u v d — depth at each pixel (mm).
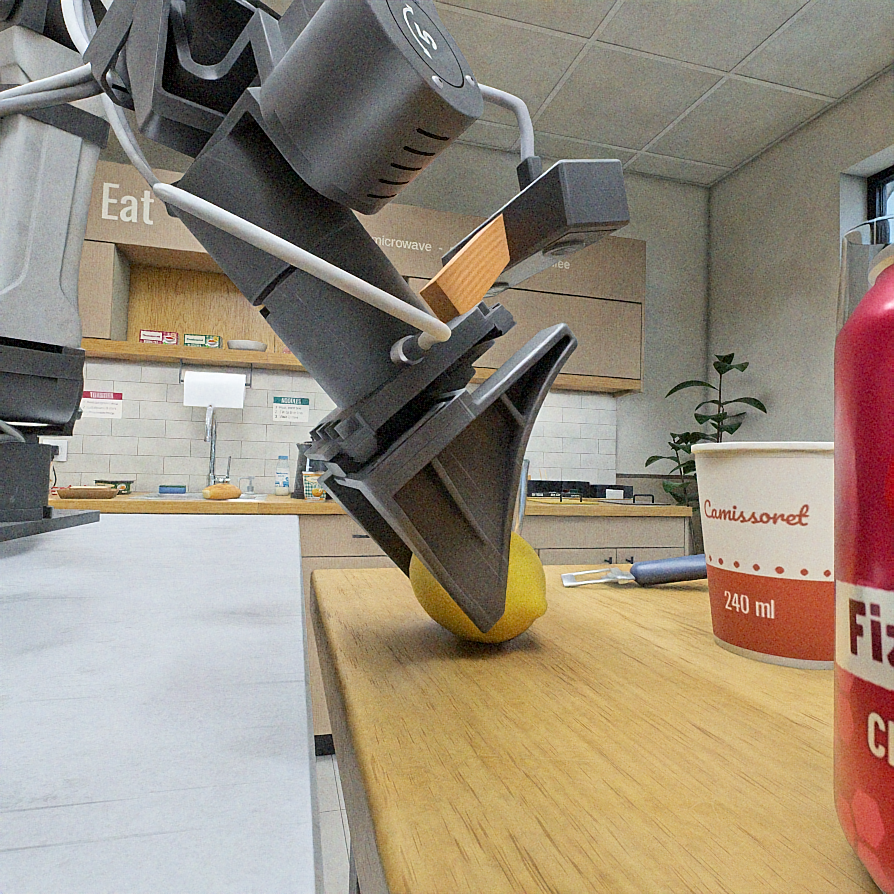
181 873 82
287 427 2605
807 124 2637
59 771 108
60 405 446
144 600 243
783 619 246
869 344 107
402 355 225
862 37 2122
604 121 2671
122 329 2382
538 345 226
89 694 144
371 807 140
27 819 94
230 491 2059
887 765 100
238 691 149
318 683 2057
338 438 236
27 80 381
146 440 2453
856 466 110
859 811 107
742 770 158
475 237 281
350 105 184
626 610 341
